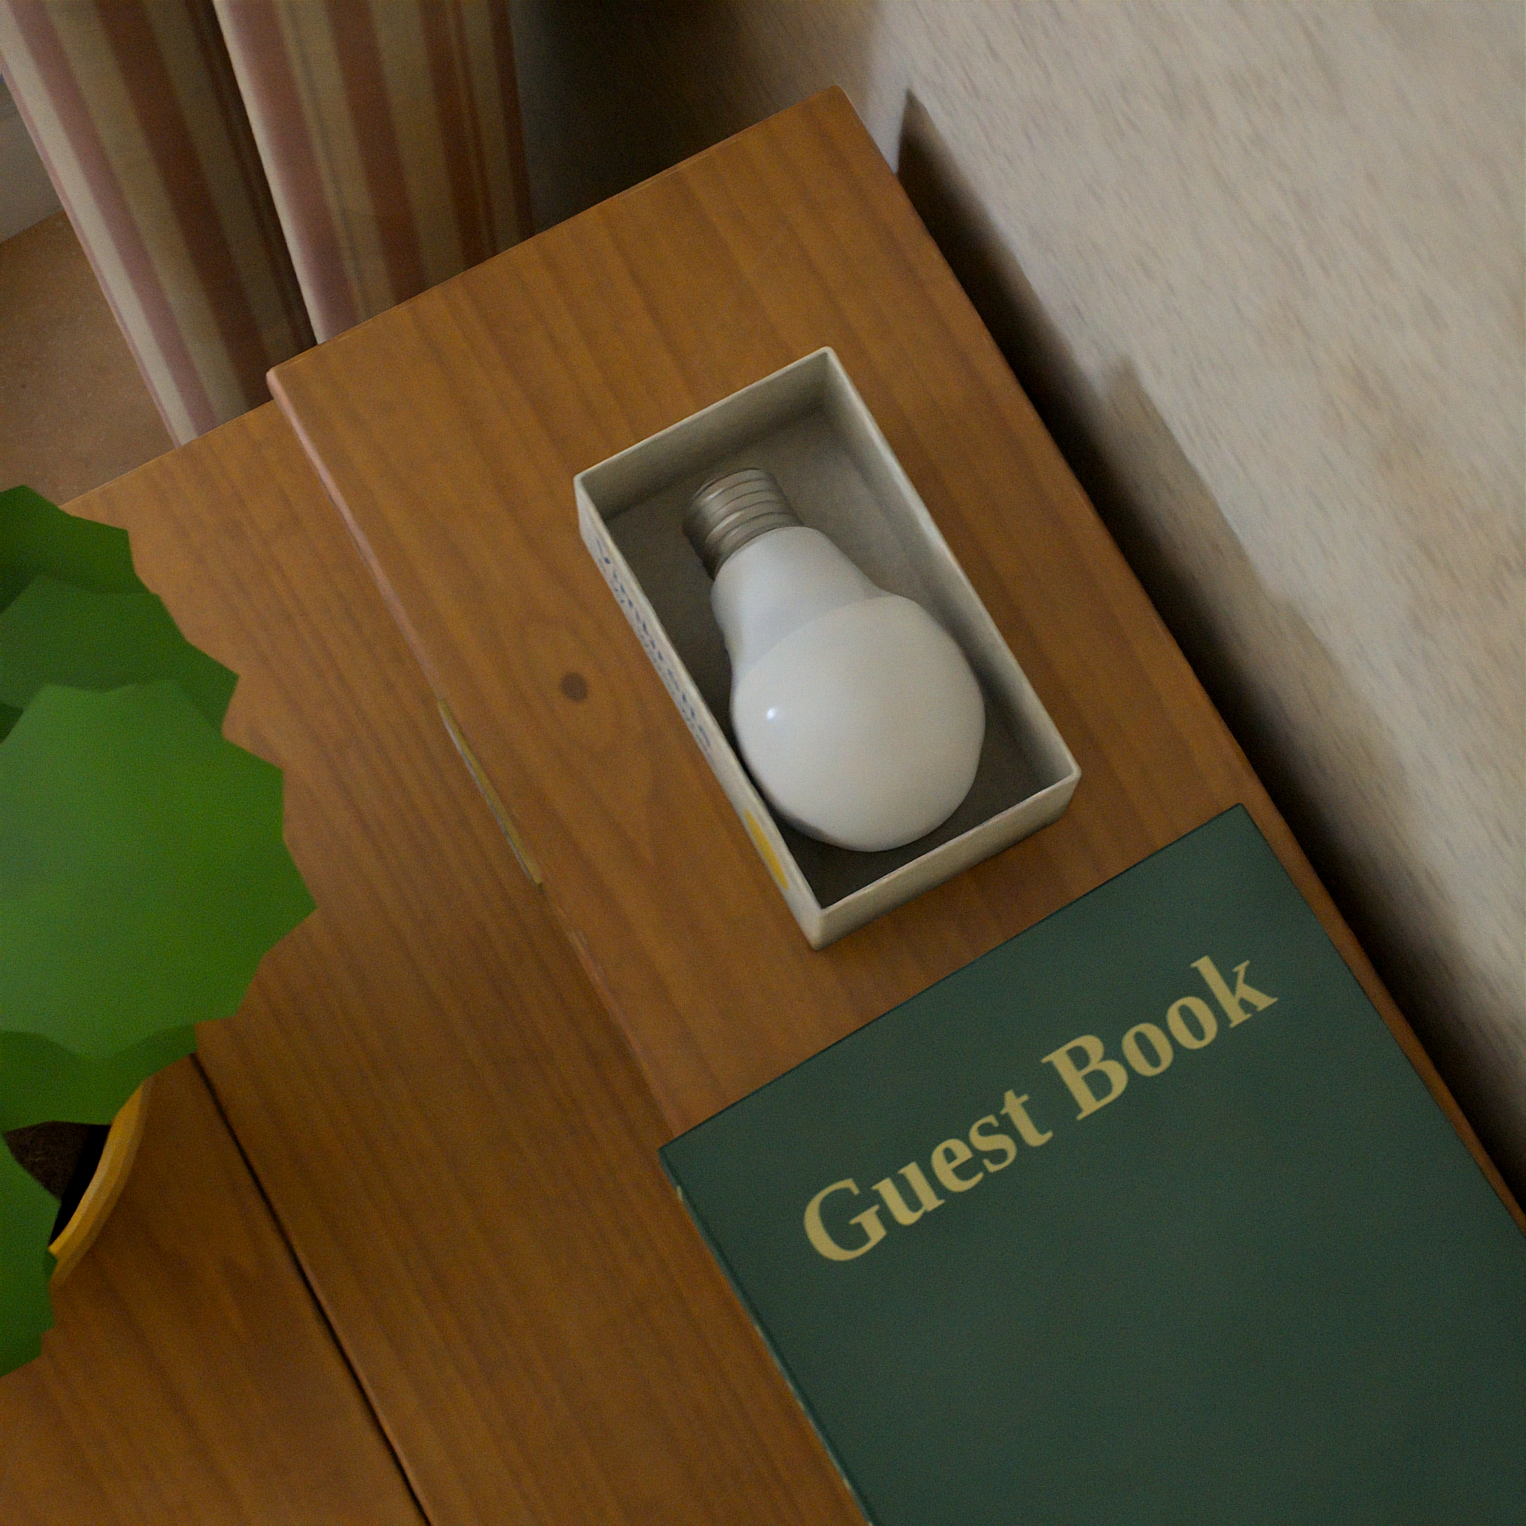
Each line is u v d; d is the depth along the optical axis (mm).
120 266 1067
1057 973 772
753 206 845
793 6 929
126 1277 867
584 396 832
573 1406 860
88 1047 558
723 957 795
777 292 839
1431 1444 746
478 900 894
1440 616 684
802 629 757
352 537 824
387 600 820
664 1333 865
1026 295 852
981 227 860
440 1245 870
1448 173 574
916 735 748
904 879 766
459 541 821
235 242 1058
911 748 748
